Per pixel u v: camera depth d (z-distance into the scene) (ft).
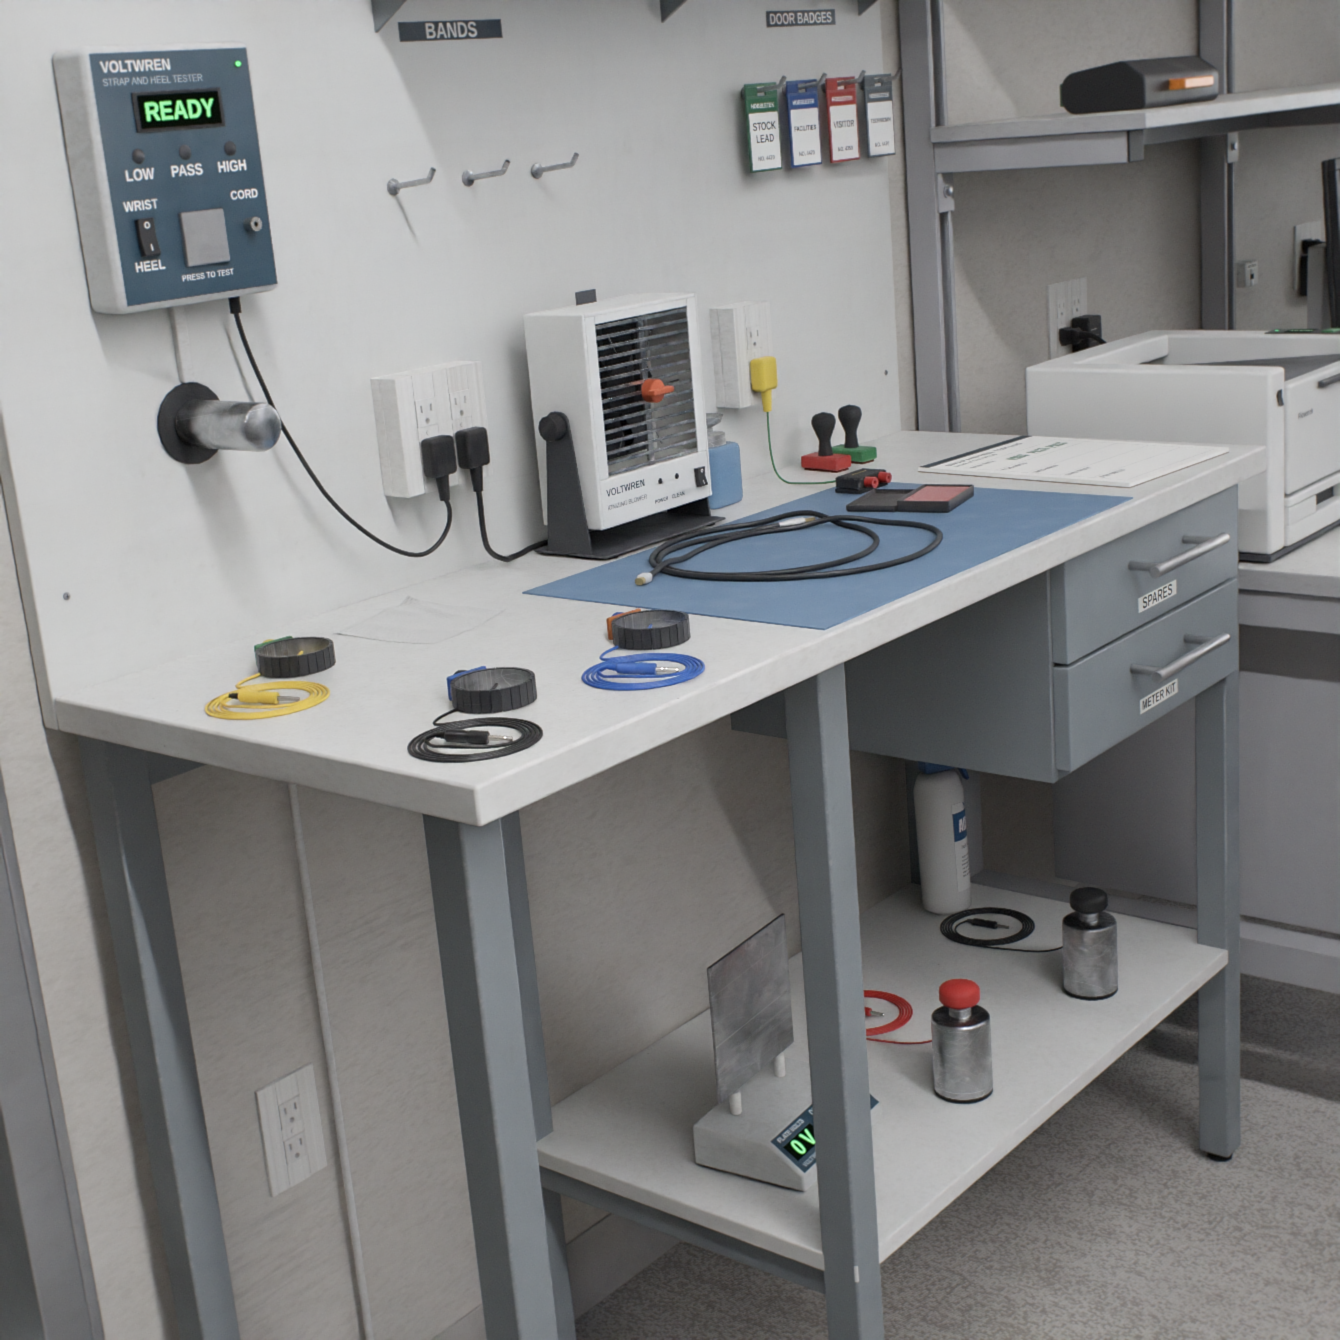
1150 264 10.285
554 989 7.285
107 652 5.541
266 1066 6.256
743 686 5.107
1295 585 7.709
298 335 5.936
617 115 6.912
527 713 4.895
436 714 4.952
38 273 5.242
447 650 5.552
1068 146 7.909
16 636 5.395
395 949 6.635
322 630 5.900
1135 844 8.713
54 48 5.205
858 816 8.733
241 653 5.713
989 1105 6.925
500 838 4.609
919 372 8.626
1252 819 8.316
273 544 5.952
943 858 8.460
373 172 6.090
